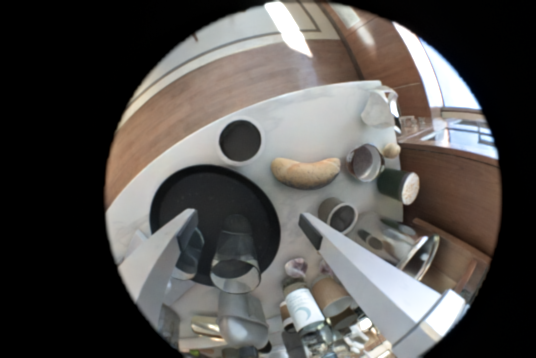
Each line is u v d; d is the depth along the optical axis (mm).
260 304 367
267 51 858
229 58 781
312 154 319
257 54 844
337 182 360
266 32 769
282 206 330
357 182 381
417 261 325
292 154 304
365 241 322
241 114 246
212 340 359
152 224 217
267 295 397
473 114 488
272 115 267
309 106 284
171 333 209
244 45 771
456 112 635
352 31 773
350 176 368
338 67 1090
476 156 183
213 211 277
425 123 580
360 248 67
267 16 676
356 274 52
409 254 215
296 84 1043
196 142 231
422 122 597
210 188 263
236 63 821
